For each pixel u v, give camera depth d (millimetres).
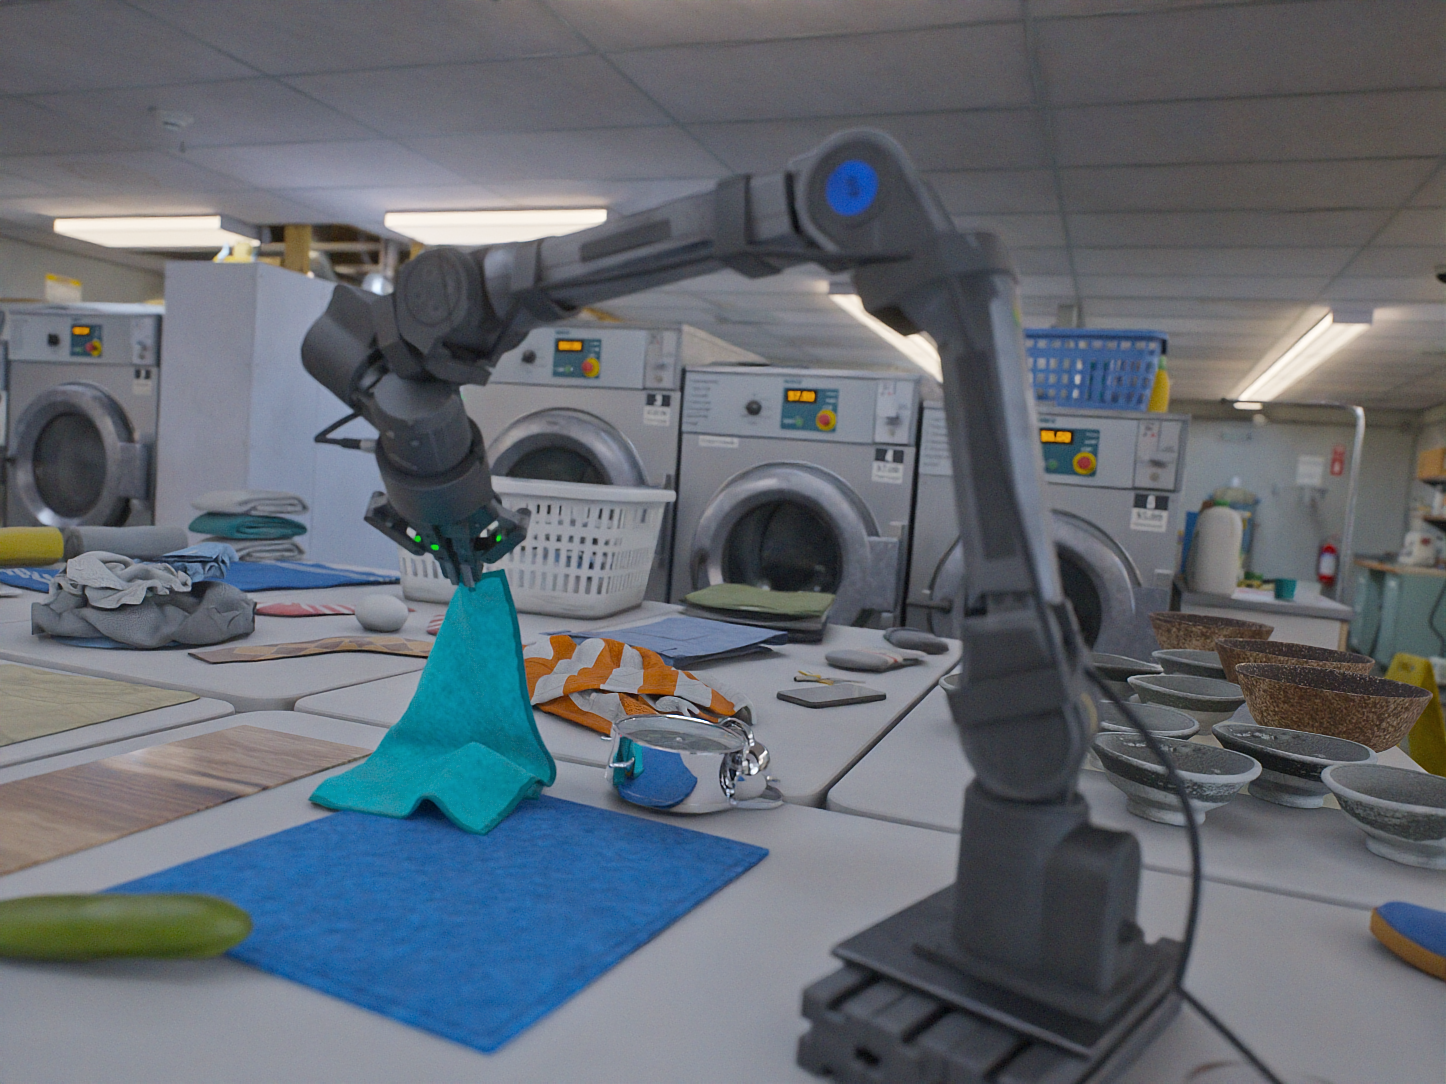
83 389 4237
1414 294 5356
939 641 1885
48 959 558
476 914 644
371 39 3108
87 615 1363
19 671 1167
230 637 1481
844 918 692
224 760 920
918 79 3088
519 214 4981
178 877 665
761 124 3585
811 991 504
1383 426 10458
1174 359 8219
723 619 1904
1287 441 10778
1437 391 8845
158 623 1408
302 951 580
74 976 542
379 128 3956
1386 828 884
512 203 4937
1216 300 5883
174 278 4124
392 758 949
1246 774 924
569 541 2076
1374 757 1030
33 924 543
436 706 903
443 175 4543
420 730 925
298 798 844
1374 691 1264
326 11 2934
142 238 6060
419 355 671
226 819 785
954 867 803
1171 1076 528
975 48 2848
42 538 2091
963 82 3086
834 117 3455
